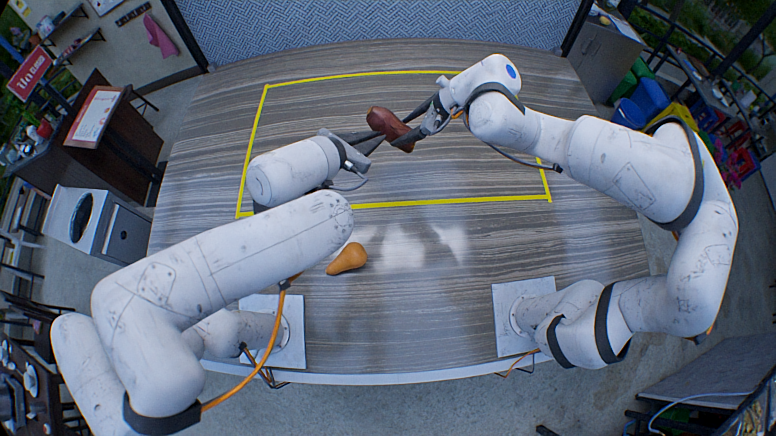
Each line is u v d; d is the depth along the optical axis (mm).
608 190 253
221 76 1077
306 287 753
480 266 773
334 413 1268
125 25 1314
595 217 824
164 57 1726
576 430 1165
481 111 371
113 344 134
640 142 208
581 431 1157
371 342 703
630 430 1099
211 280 234
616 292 339
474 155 899
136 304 164
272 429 1210
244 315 519
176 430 151
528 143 408
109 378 148
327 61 1070
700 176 163
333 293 748
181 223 817
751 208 1706
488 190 855
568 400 1248
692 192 166
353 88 1005
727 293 1368
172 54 1851
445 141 917
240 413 1230
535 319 586
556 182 868
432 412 1273
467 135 927
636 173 209
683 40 2397
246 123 959
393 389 1323
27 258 1385
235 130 949
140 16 1316
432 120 508
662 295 230
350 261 722
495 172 877
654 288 261
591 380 1280
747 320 1224
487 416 1252
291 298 732
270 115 968
